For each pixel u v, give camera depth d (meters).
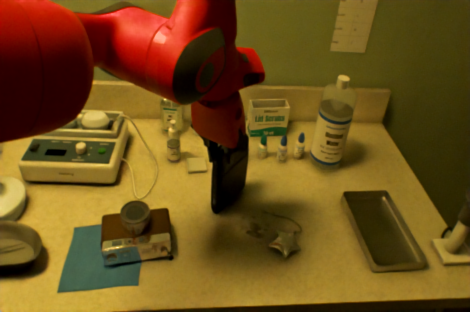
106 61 0.526
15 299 0.687
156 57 0.496
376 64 1.132
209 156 0.794
